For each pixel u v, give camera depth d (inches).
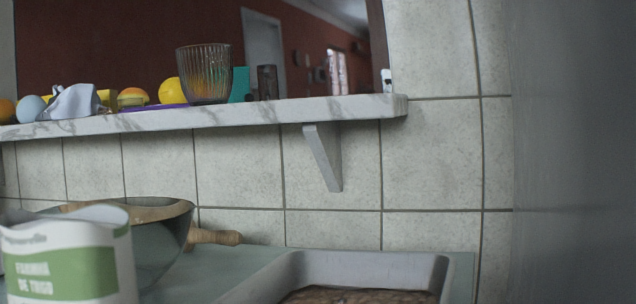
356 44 390.02
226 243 29.61
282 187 31.57
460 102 24.56
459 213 25.16
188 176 35.39
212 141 34.03
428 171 26.10
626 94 4.21
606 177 5.33
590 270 5.94
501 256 23.73
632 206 4.06
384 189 27.75
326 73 330.84
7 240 15.55
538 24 10.70
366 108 22.44
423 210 26.49
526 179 16.24
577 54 6.76
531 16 11.71
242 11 224.95
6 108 45.37
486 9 22.85
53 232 14.17
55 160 42.79
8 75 52.66
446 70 24.82
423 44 25.41
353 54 402.10
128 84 157.53
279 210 31.84
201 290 24.20
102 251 14.22
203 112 27.50
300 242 31.15
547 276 10.21
